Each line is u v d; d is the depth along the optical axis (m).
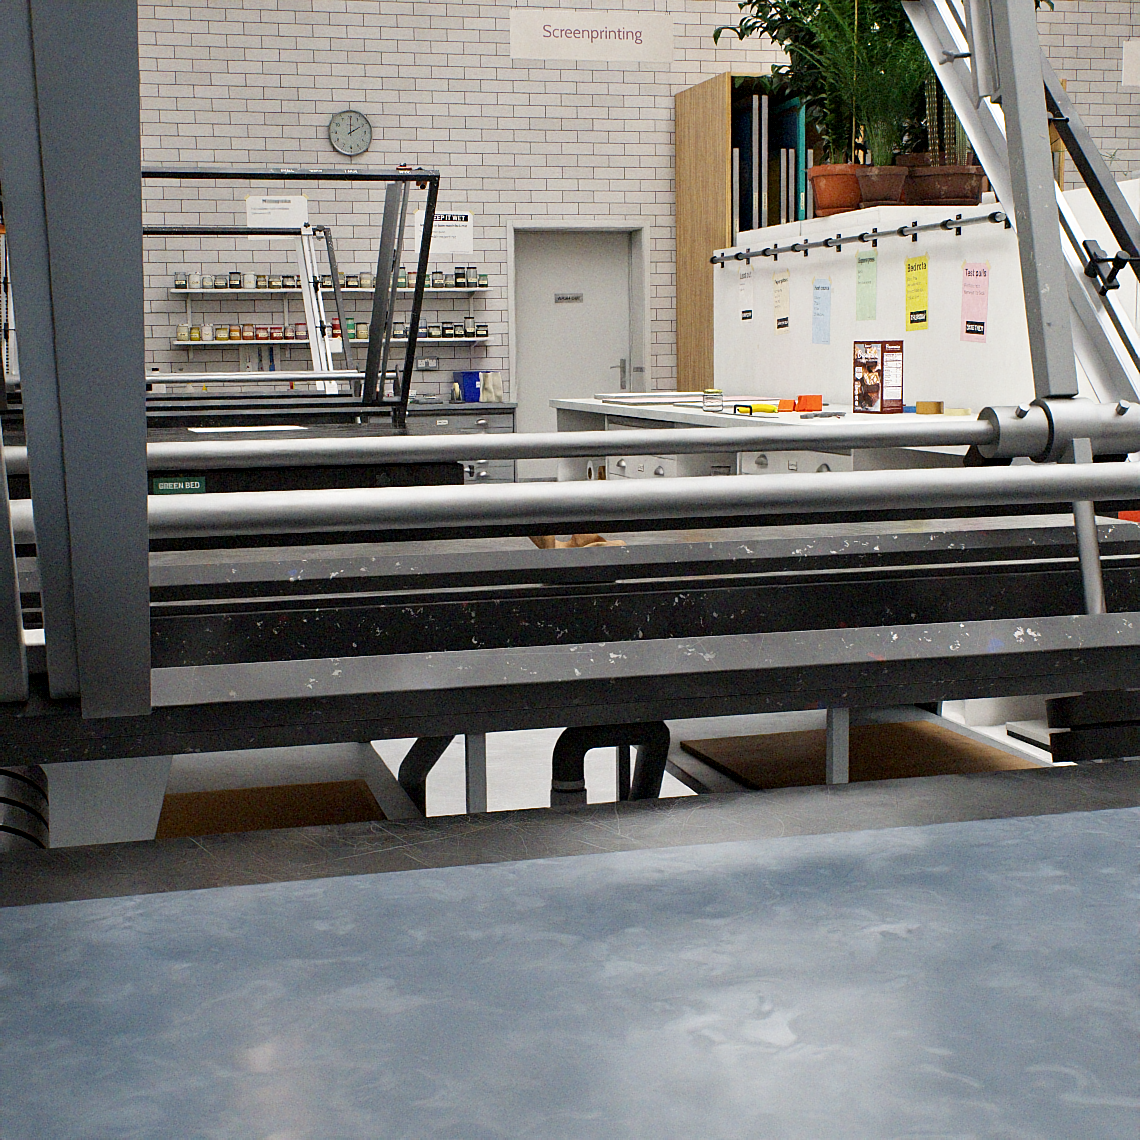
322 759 3.214
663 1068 0.744
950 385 7.080
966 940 0.897
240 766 3.170
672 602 2.292
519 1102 0.713
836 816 1.138
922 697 1.373
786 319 8.715
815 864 1.030
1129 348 2.621
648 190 13.150
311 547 2.732
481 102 12.763
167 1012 0.816
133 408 0.871
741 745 3.222
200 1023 0.802
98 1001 0.831
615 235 13.443
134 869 1.045
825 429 2.139
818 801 1.175
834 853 1.052
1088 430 2.196
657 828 1.115
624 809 1.162
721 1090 0.721
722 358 9.630
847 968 0.859
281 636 2.169
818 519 2.315
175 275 12.214
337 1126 0.693
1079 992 0.824
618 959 0.876
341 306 9.073
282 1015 0.809
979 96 2.348
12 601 0.992
